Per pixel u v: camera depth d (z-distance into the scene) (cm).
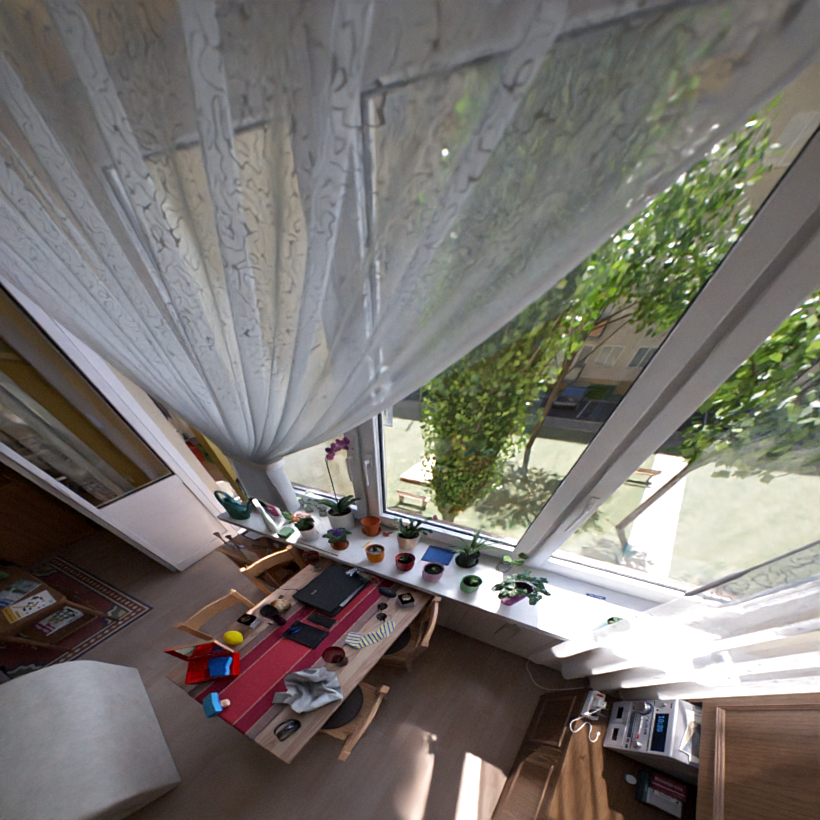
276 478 89.8
